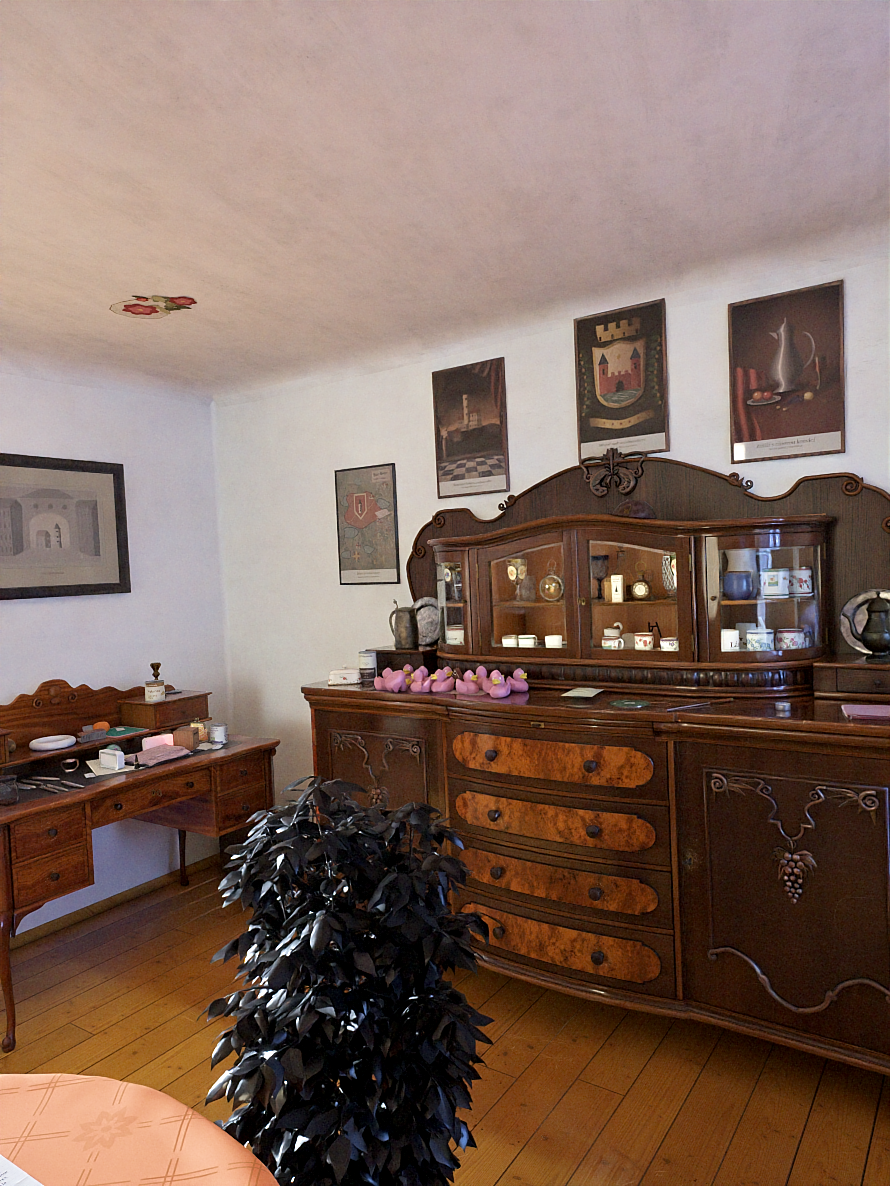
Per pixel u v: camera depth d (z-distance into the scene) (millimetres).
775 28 1536
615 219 2346
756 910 2246
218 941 3351
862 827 2085
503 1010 2741
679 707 2360
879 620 2394
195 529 4183
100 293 2770
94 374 3704
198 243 2384
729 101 1770
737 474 2778
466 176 2045
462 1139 1443
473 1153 2092
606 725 2399
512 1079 2379
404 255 2541
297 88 1649
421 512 3579
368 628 3791
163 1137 1079
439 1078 1379
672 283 2859
